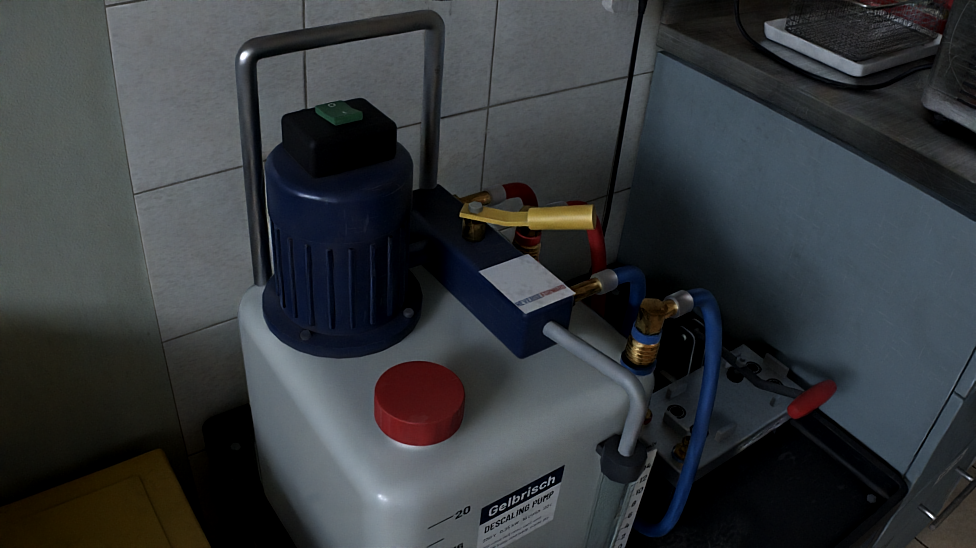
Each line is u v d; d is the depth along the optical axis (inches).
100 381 35.37
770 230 42.48
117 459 38.21
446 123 39.56
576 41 41.82
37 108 27.66
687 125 45.31
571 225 27.54
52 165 29.11
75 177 29.94
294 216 24.20
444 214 30.37
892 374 38.26
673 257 49.30
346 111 24.34
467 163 41.78
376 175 24.60
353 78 35.08
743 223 43.93
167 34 29.09
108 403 36.24
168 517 33.93
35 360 32.75
